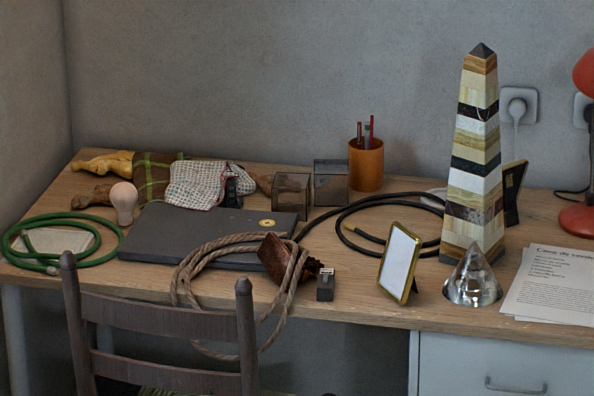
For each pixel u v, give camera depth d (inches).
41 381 148.40
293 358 155.24
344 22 139.28
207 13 141.94
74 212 136.63
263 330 154.68
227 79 144.22
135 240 130.86
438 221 135.40
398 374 153.23
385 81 140.73
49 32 142.42
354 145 141.24
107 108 148.33
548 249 130.50
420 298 123.86
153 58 145.05
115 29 144.71
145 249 129.45
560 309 121.91
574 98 137.33
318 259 127.77
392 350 152.25
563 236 132.72
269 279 126.82
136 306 113.04
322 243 132.12
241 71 143.56
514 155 140.86
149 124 148.02
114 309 113.89
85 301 114.79
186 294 125.05
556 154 139.90
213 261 128.24
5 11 132.48
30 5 137.58
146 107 147.34
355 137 141.10
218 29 142.35
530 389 122.38
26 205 140.86
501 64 137.57
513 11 135.32
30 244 131.42
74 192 141.20
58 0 143.83
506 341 121.10
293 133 144.97
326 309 122.68
